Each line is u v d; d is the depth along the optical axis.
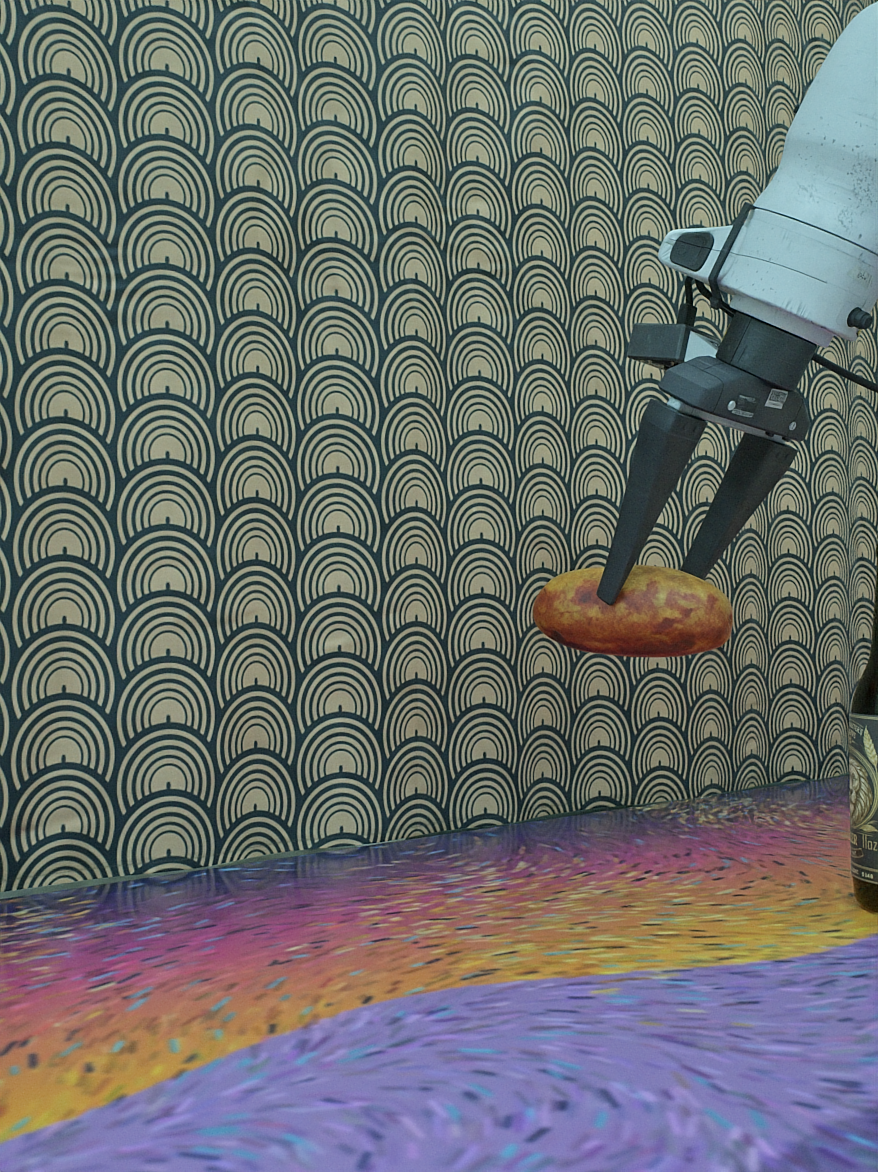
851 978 0.546
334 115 0.890
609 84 1.067
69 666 0.759
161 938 0.621
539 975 0.553
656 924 0.644
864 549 1.298
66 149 0.764
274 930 0.636
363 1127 0.389
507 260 0.983
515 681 0.972
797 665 1.209
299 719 0.858
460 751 0.942
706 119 1.142
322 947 0.602
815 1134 0.382
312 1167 0.361
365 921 0.654
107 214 0.782
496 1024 0.487
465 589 0.950
